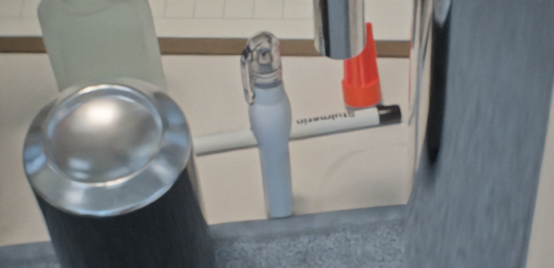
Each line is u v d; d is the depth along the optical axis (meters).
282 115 0.576
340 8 0.521
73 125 0.539
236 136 0.665
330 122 0.669
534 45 0.401
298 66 0.699
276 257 0.631
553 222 0.481
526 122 0.432
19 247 0.639
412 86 0.473
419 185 0.506
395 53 0.698
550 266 0.507
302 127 0.668
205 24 0.711
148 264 0.550
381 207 0.645
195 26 0.711
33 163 0.526
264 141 0.588
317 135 0.675
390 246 0.633
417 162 0.497
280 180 0.616
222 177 0.663
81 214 0.516
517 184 0.461
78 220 0.520
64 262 0.564
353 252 0.632
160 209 0.526
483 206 0.479
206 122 0.681
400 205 0.645
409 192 0.526
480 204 0.478
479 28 0.405
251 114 0.578
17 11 0.721
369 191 0.655
